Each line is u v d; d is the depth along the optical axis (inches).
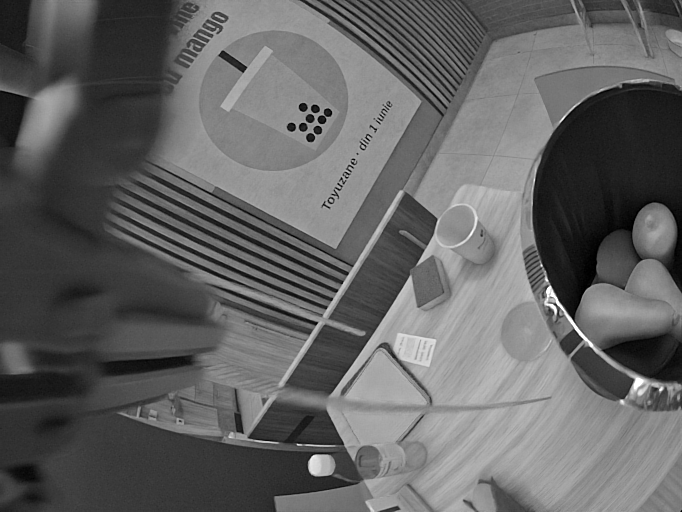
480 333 16.47
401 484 14.70
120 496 11.33
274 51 50.44
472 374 15.50
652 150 3.95
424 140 72.81
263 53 49.75
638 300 4.67
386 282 29.15
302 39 51.45
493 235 18.76
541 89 16.77
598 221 8.09
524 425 10.76
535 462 8.80
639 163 4.90
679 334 3.03
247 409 107.10
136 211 50.64
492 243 18.09
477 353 15.96
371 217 74.20
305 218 66.92
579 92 13.83
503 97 58.20
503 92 58.67
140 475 15.28
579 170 6.50
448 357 17.73
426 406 3.11
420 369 19.24
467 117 68.97
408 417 17.44
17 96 38.45
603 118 4.76
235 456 25.75
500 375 13.80
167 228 54.56
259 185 60.18
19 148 56.52
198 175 54.09
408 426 17.01
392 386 20.19
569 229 7.85
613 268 7.24
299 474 27.79
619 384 2.43
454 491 11.49
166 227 54.72
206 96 48.81
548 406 10.16
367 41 56.37
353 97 61.11
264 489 22.83
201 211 56.43
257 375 74.42
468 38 65.59
